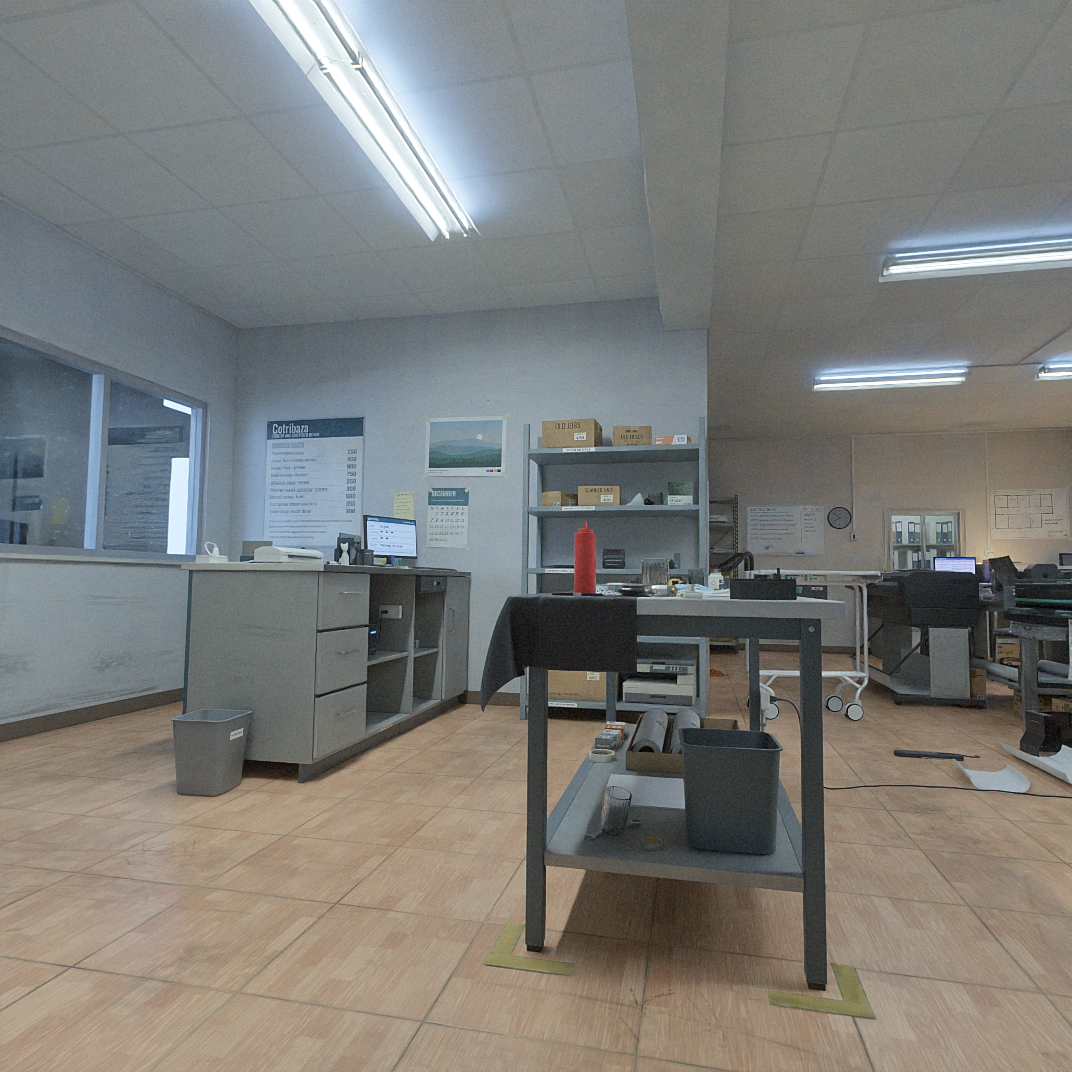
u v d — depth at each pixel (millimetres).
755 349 5707
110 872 1989
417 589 3927
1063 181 3322
